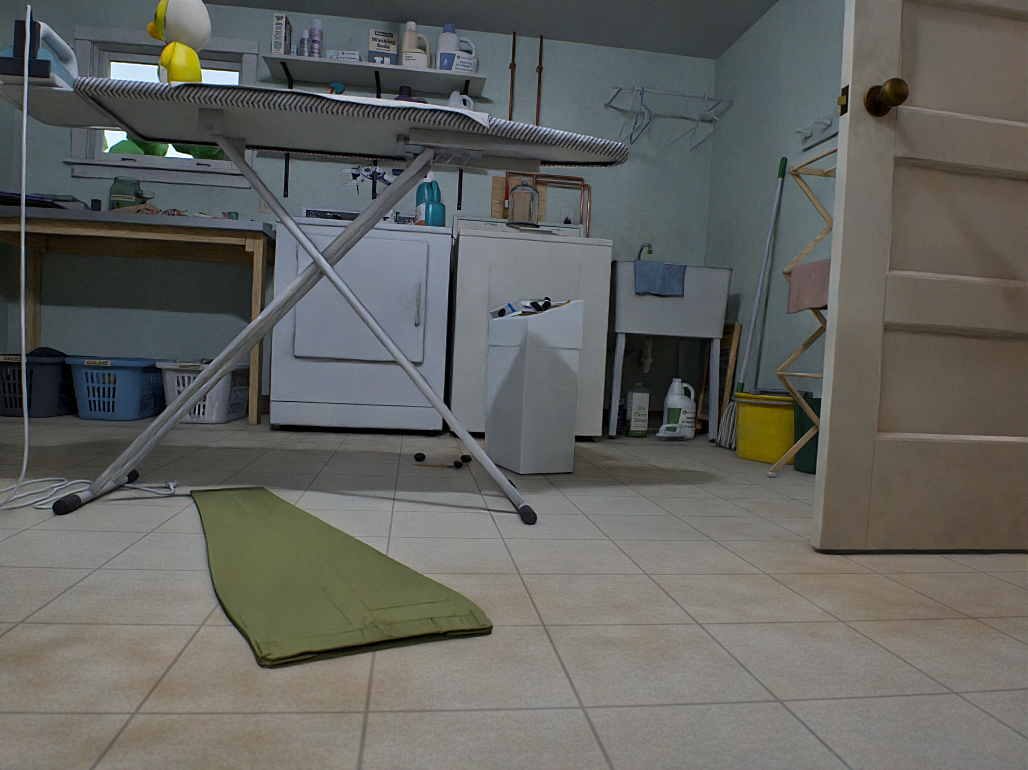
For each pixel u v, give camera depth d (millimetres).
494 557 1284
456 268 3097
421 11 3547
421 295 2975
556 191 3853
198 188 3591
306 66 3436
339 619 910
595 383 3124
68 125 1655
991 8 1390
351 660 826
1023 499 1463
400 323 2970
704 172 3965
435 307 3016
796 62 3073
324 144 1719
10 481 1695
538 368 2187
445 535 1421
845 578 1250
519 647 889
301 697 731
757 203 3398
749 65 3527
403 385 3016
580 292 3091
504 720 707
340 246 1579
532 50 3790
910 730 716
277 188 3646
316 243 2902
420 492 1843
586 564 1268
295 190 3660
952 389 1437
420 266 2968
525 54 3786
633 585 1160
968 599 1155
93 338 3561
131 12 3493
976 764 654
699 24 3531
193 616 930
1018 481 1459
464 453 2605
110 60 3591
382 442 2797
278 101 1426
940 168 1402
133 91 1385
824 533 1400
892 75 1365
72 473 1839
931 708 766
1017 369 1457
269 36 3595
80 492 1504
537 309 2189
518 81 3789
